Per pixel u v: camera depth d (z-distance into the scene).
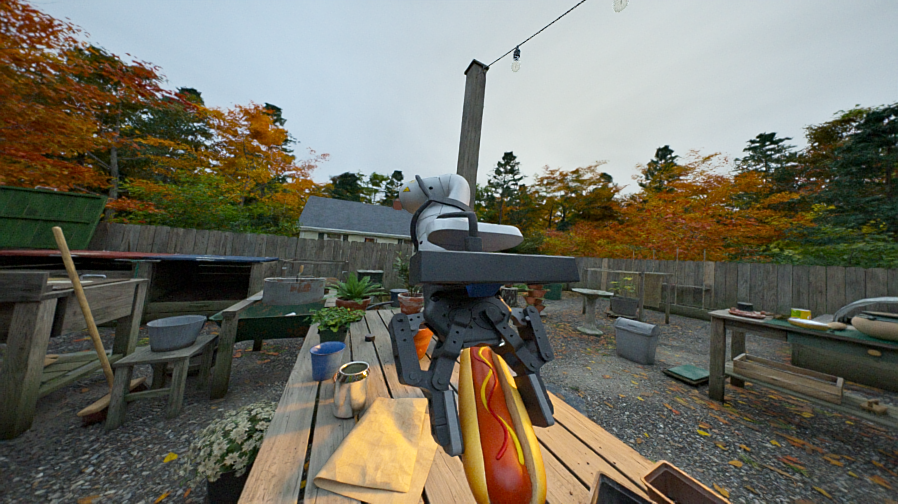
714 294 4.476
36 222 2.708
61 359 1.374
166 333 1.214
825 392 1.428
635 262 5.737
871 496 0.968
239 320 1.472
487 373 0.189
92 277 2.282
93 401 1.267
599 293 3.147
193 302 2.606
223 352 1.362
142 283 1.579
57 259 2.542
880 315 1.197
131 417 1.175
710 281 4.543
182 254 3.109
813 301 3.540
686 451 1.154
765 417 1.464
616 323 2.375
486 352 0.226
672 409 1.483
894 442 1.303
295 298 1.676
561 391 1.619
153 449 1.002
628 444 1.179
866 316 1.235
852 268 3.301
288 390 0.521
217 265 3.593
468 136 1.210
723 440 1.247
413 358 0.150
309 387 0.537
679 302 4.917
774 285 3.873
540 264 0.158
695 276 4.743
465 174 1.200
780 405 1.609
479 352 0.223
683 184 17.766
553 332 2.976
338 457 0.344
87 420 1.097
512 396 0.163
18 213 2.666
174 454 0.978
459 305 0.193
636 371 2.000
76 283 1.167
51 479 0.854
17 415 1.016
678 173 29.930
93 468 0.903
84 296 1.183
